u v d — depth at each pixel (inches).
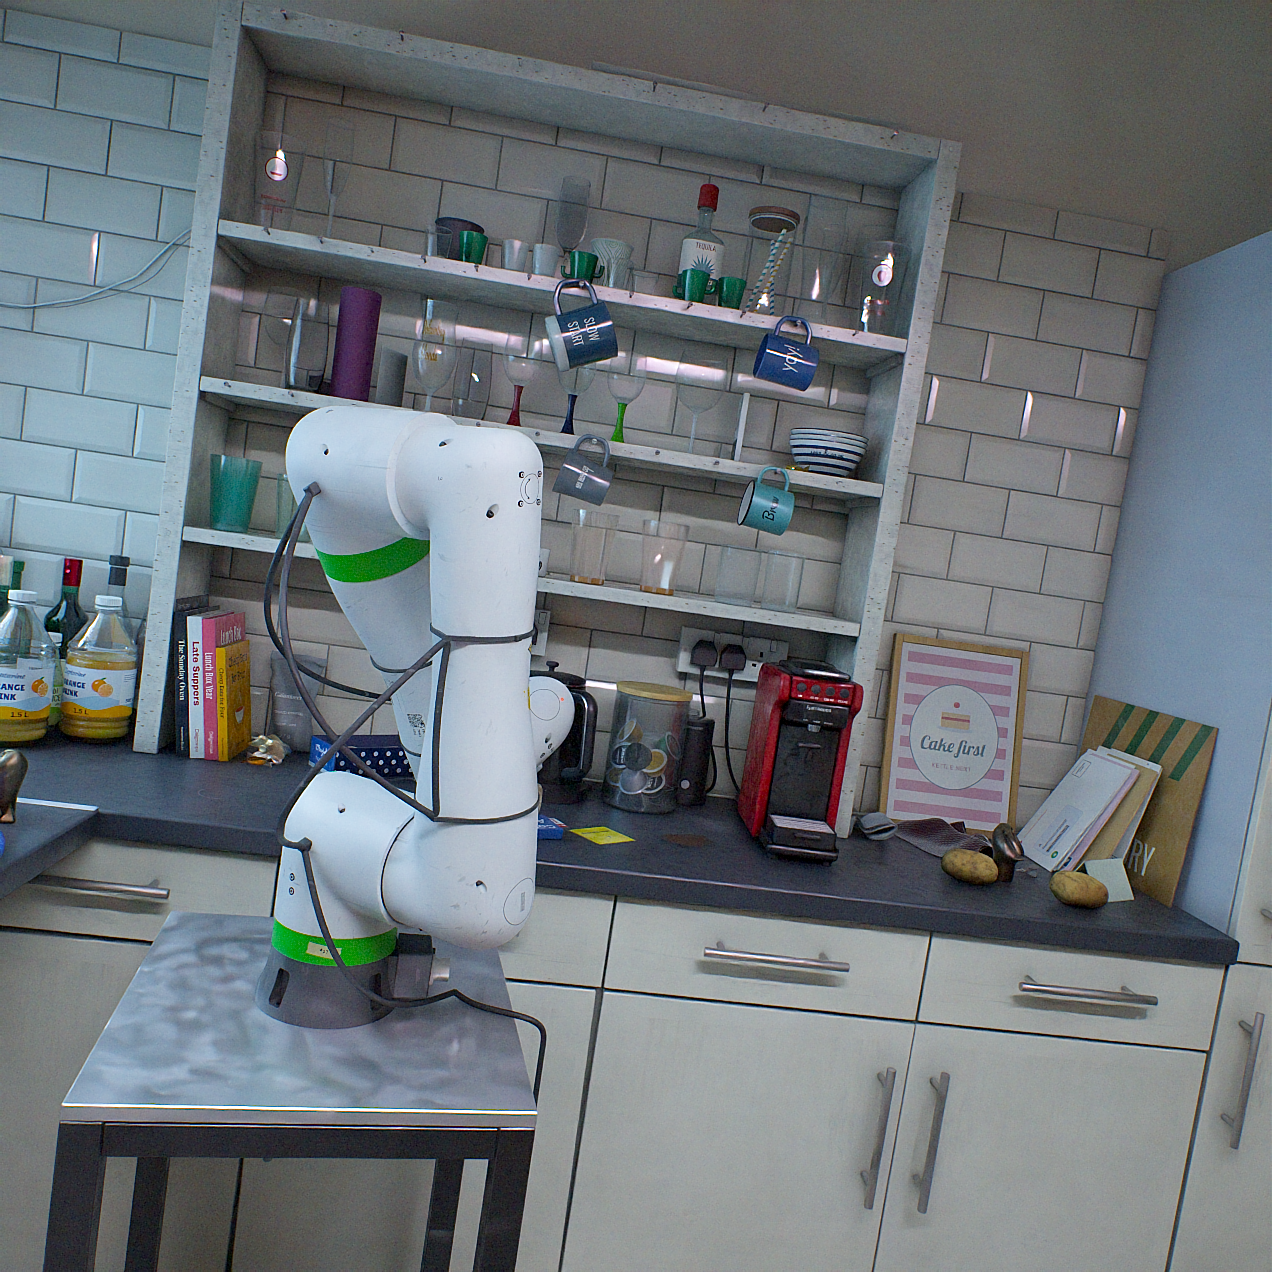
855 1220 64.18
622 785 74.57
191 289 68.04
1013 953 63.59
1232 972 65.07
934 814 81.74
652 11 77.69
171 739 74.17
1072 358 82.64
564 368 69.68
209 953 48.99
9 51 73.60
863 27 79.21
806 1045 62.88
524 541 37.99
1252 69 82.28
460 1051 43.28
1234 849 65.88
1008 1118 64.53
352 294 70.94
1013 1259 65.40
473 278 69.80
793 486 76.75
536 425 79.26
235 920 53.24
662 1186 62.82
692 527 81.03
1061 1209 65.41
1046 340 82.46
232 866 58.76
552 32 77.16
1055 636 84.56
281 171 69.53
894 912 61.82
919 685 82.67
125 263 75.53
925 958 63.11
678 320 73.85
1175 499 77.08
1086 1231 65.70
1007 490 83.26
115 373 76.14
